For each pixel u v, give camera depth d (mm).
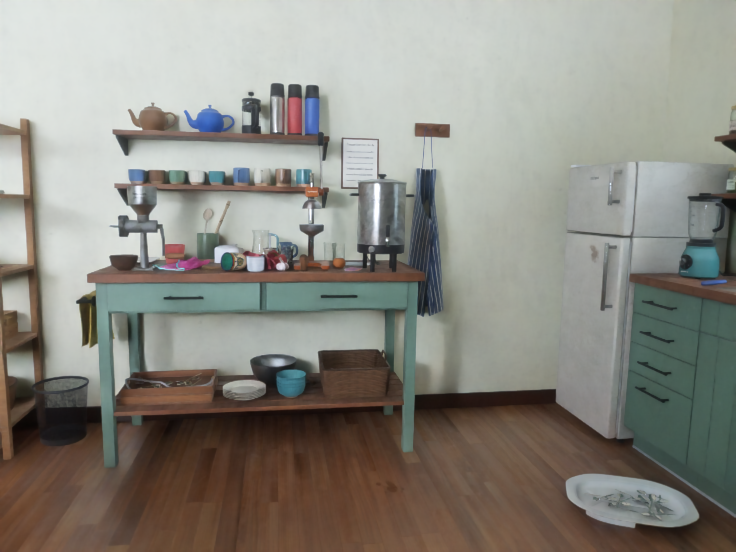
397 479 2462
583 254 3043
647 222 2709
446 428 3039
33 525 2049
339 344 3199
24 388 2955
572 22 3179
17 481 2369
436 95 3108
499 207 3248
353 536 2030
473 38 3101
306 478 2457
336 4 2963
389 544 1985
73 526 2051
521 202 3266
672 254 2753
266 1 2905
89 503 2212
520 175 3244
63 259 2906
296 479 2446
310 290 2546
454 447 2800
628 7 3221
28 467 2497
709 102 2997
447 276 3251
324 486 2390
